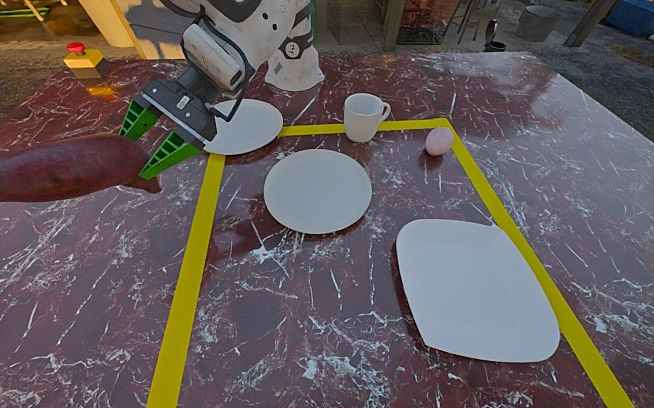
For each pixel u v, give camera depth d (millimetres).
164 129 607
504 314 367
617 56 3218
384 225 463
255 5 324
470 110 705
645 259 440
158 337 341
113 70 768
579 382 327
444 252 425
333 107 690
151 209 466
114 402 298
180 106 334
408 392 314
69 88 700
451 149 600
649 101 2557
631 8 3717
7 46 2781
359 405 305
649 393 322
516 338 345
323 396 309
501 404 310
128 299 369
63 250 411
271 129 608
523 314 366
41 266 394
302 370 324
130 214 458
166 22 1480
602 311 383
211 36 323
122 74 756
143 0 1424
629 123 2302
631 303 392
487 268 410
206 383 312
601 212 500
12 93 2239
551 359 342
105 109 647
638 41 3566
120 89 706
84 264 398
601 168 579
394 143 606
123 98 680
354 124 556
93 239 425
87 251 411
